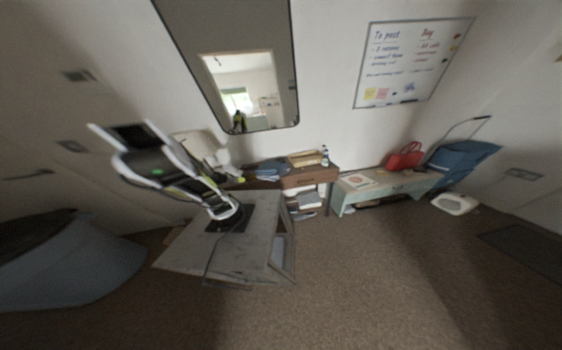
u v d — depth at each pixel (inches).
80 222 31.84
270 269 14.34
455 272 31.17
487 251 34.35
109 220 44.33
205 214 20.15
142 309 30.85
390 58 27.11
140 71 21.74
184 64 22.16
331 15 21.53
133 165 6.45
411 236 39.84
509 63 33.16
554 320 23.72
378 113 35.82
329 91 29.53
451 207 44.17
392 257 35.31
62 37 18.08
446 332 23.73
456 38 26.77
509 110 37.81
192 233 17.19
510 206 42.15
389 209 49.83
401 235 40.42
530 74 33.55
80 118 24.42
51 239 25.79
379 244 38.68
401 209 49.27
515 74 35.42
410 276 31.35
